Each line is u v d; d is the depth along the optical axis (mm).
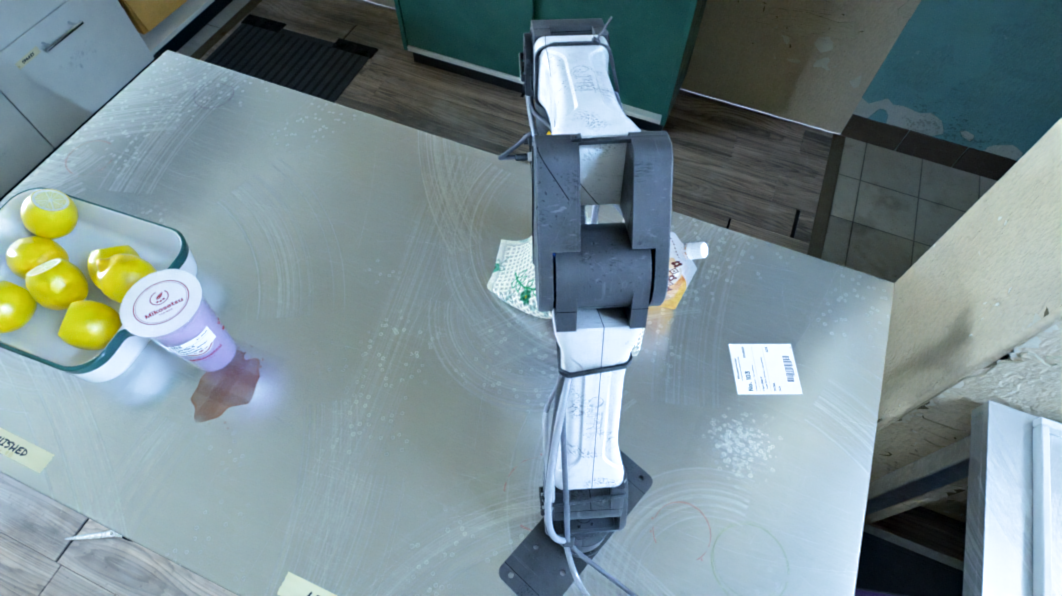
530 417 749
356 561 663
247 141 975
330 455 721
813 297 844
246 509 688
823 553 674
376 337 801
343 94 2265
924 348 959
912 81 1937
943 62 1852
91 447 721
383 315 818
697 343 805
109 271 723
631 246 408
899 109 2034
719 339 808
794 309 833
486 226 897
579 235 396
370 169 949
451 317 818
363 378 772
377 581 653
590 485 549
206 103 1018
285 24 2460
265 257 863
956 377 840
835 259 1921
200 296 672
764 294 845
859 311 833
